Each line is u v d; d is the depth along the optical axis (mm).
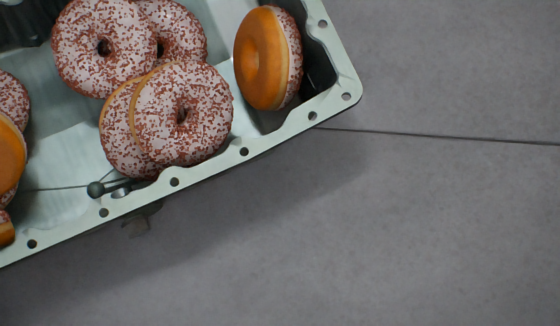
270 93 1175
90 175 1231
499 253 1217
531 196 1230
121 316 1206
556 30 1266
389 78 1256
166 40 1221
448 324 1203
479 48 1262
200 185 1234
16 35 1220
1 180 1157
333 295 1209
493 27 1267
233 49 1229
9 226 1159
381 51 1262
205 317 1206
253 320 1205
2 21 1194
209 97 1151
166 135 1140
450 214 1226
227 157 1126
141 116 1132
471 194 1230
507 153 1239
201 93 1148
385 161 1238
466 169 1236
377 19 1270
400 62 1260
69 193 1227
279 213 1227
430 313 1205
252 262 1217
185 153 1152
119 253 1220
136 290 1212
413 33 1266
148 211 1207
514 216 1225
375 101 1251
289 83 1171
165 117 1136
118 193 1207
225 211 1228
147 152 1148
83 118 1243
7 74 1205
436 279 1212
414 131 1244
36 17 1201
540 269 1214
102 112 1170
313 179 1235
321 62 1170
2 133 1138
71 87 1243
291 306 1207
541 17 1269
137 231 1201
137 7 1180
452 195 1230
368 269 1215
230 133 1240
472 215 1226
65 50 1184
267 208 1229
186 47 1212
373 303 1207
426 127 1245
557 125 1244
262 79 1178
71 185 1229
